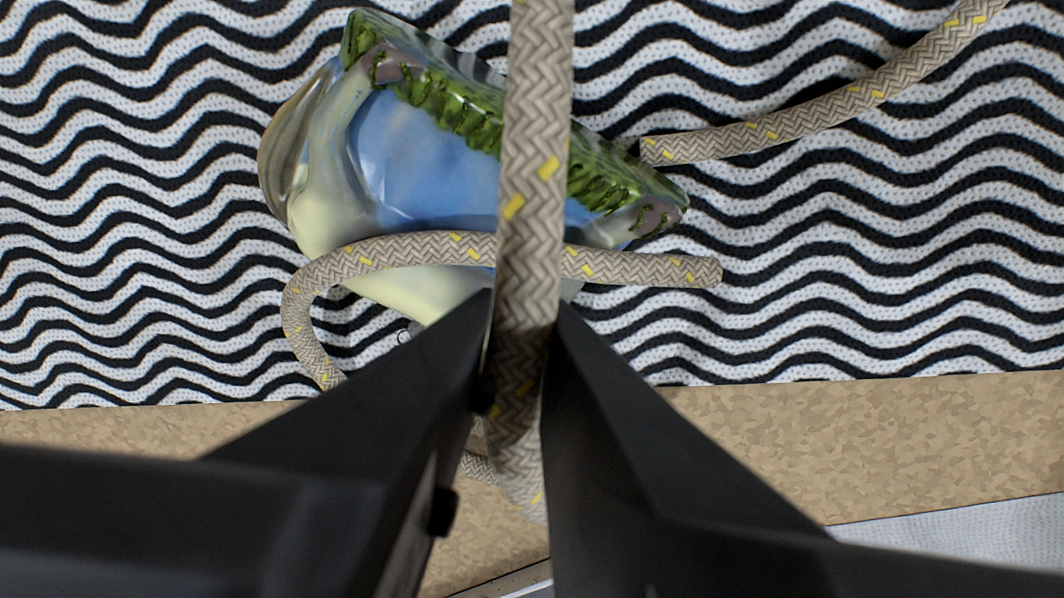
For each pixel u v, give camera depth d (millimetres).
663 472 63
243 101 224
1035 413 243
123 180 241
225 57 219
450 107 178
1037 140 203
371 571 53
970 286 225
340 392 67
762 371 246
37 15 220
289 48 215
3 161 244
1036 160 206
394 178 198
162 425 289
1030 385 238
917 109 203
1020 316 227
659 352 248
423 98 179
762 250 227
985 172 209
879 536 272
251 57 218
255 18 212
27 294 267
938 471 257
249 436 57
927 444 253
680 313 240
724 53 203
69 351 277
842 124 208
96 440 297
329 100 181
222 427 286
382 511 52
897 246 222
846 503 268
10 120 237
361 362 263
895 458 257
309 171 194
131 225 249
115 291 262
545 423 98
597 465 73
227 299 257
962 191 212
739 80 206
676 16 200
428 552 84
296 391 273
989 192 211
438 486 79
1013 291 224
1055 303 224
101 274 259
